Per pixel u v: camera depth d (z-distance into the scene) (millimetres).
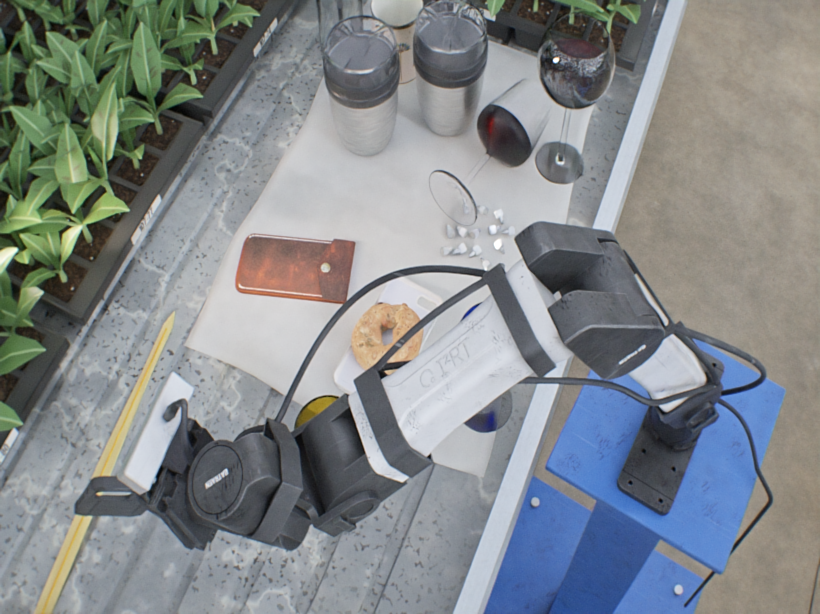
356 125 1191
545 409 1050
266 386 1091
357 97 1144
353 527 723
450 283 1163
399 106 1312
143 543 1000
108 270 1101
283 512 682
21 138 1111
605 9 1337
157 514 835
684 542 967
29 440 1060
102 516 1007
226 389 1097
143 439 700
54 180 1089
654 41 1386
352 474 695
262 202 1227
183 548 991
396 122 1297
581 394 1057
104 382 1093
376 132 1208
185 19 1330
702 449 1021
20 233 1066
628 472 998
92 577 971
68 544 986
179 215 1217
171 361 1108
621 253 717
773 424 1036
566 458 1017
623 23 1318
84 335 1133
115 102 1074
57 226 1079
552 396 1058
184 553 988
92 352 1113
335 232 1202
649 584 1796
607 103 1319
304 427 741
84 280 1094
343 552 992
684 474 996
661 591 1789
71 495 1019
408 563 986
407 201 1227
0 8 1350
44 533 995
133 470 688
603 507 1169
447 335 688
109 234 1133
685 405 877
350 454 706
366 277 1168
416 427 683
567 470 1010
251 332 1128
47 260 1058
